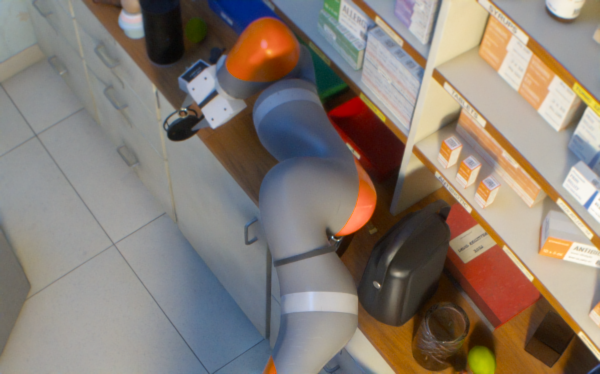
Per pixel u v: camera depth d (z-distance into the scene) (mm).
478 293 1884
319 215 1430
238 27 2099
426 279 1732
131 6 2007
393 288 1688
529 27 1221
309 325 1421
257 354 2773
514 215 1657
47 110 3080
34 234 2881
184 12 2165
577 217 1387
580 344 1881
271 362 1444
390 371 1900
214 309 2821
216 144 2009
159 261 2872
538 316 1899
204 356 2759
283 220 1415
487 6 1249
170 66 2091
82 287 2819
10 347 2723
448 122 1721
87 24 2321
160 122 2301
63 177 2973
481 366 1787
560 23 1231
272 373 1429
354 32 1709
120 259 2866
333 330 1428
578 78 1190
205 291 2843
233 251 2406
